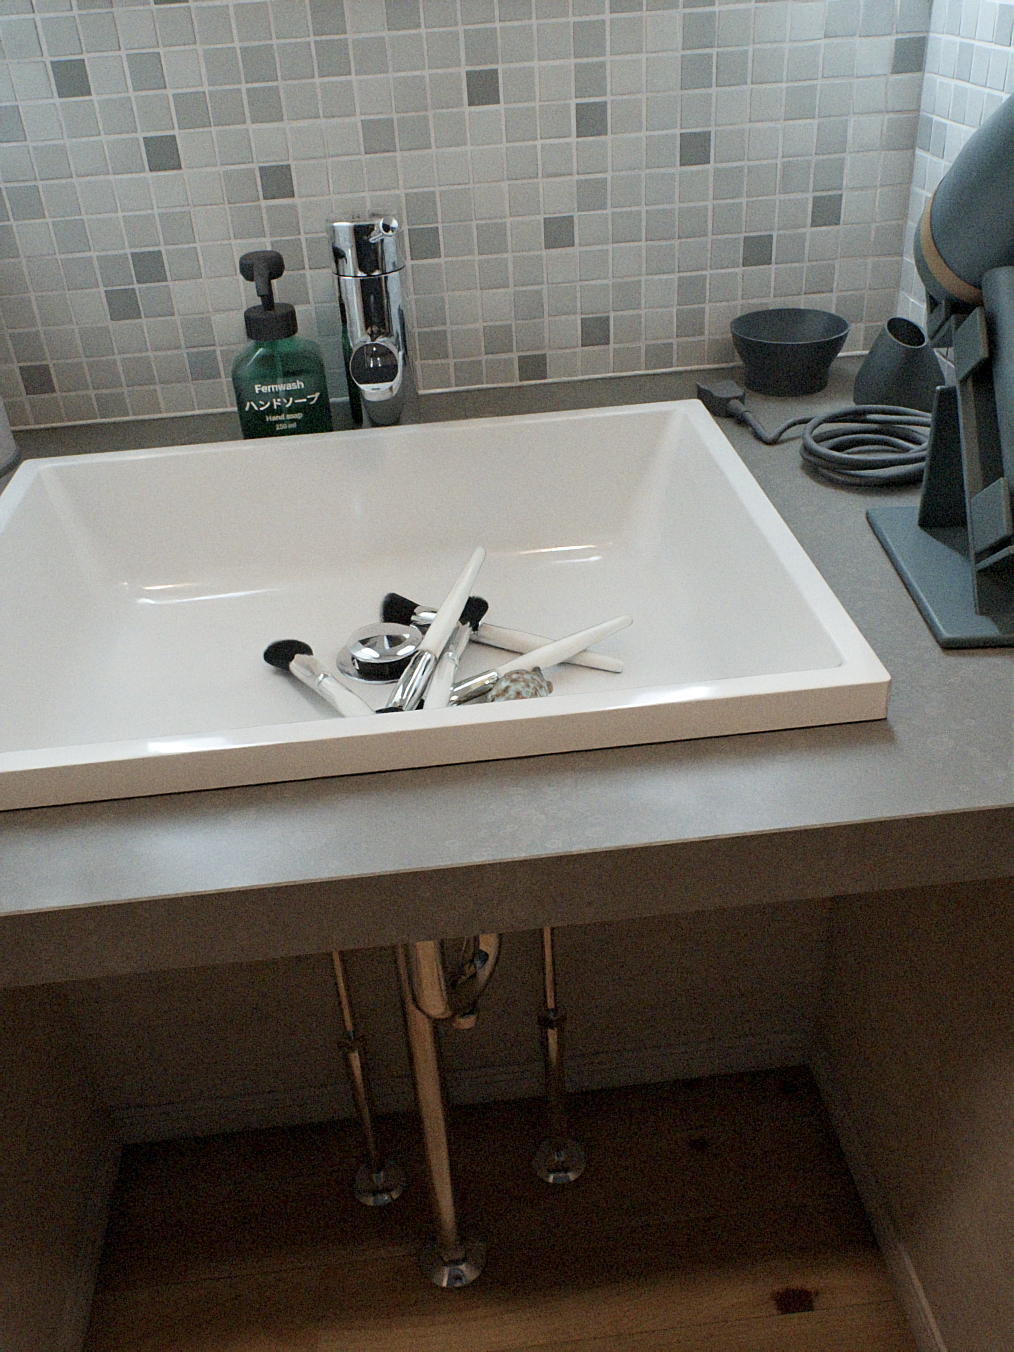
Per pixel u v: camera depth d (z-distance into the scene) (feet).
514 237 2.875
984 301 1.903
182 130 2.688
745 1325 3.797
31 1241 3.582
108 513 2.636
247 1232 4.172
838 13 2.683
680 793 1.629
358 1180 4.283
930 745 1.686
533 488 2.688
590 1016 4.399
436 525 2.694
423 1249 4.058
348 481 2.656
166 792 1.688
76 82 2.615
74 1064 4.111
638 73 2.710
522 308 2.968
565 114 2.741
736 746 1.711
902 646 1.909
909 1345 3.715
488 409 2.937
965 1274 3.314
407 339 2.720
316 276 2.881
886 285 3.023
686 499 2.541
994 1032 2.968
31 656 2.256
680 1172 4.268
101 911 1.520
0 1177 3.405
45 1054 3.849
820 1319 3.799
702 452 2.496
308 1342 3.835
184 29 2.580
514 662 2.259
